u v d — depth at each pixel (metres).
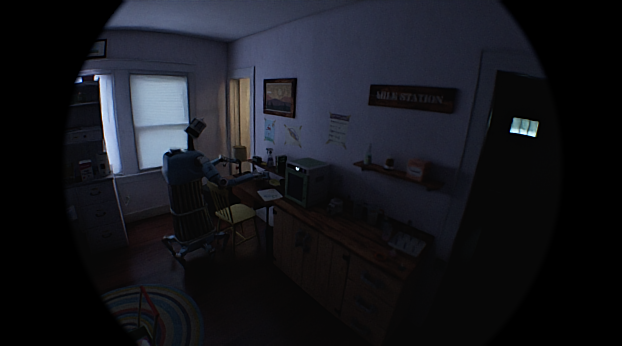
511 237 3.040
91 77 1.987
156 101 2.767
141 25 2.181
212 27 2.438
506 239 2.991
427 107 1.419
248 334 1.579
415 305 1.686
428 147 1.474
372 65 1.663
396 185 1.687
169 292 1.854
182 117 3.057
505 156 4.782
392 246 1.494
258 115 2.904
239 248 2.591
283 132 2.582
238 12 1.975
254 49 2.740
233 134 3.577
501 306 1.812
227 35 2.793
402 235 1.606
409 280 1.356
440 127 1.397
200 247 2.277
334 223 1.759
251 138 3.100
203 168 1.968
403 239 1.583
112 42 2.185
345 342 1.571
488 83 1.146
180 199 2.026
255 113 2.949
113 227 2.183
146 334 1.342
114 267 2.001
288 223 1.968
